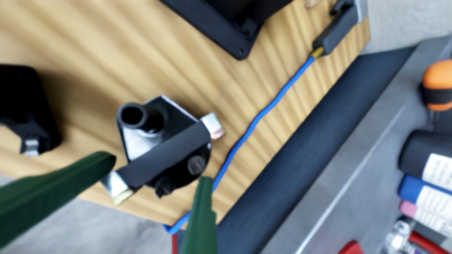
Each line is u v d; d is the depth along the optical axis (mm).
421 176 226
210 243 60
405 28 235
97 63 113
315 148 234
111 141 131
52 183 62
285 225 182
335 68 250
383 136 178
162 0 116
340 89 280
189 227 65
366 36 266
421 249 451
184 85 146
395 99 195
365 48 297
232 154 187
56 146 110
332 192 173
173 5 117
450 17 197
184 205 187
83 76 111
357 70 284
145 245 1055
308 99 240
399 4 220
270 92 199
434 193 259
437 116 236
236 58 160
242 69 170
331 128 239
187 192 183
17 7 90
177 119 110
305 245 159
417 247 458
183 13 121
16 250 729
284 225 183
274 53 185
